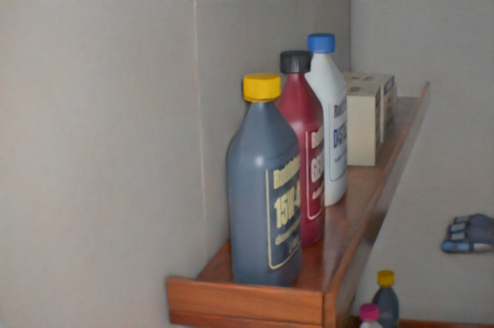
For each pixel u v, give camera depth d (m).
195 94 0.976
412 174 2.006
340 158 1.223
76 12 0.684
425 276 2.068
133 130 0.812
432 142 1.975
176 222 0.934
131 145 0.809
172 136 0.913
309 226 1.069
